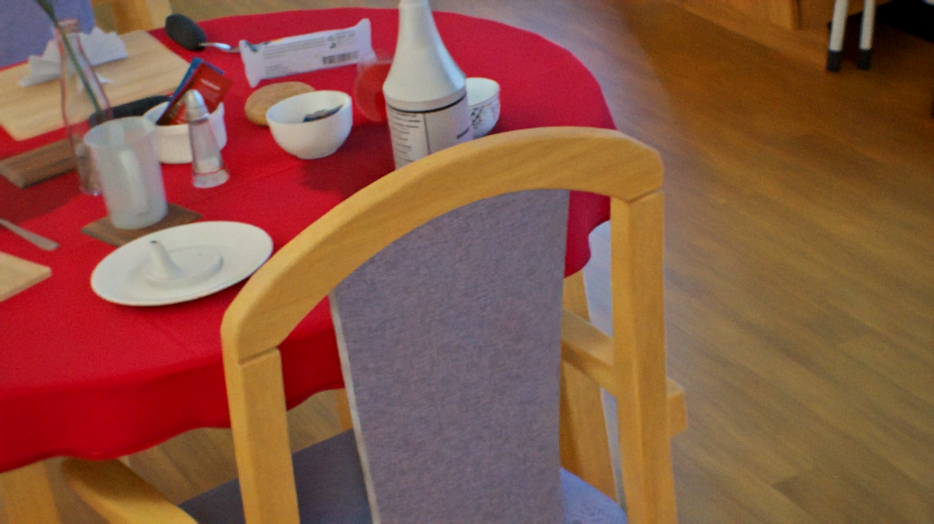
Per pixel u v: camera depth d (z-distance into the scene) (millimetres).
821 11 4790
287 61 3031
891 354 3753
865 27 4760
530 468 2372
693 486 3497
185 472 3789
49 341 2473
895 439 3522
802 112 4679
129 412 2379
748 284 4052
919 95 4658
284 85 2963
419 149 2618
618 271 2343
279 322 2109
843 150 4484
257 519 2214
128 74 3141
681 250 4213
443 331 2224
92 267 2626
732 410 3677
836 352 3788
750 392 3718
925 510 3339
